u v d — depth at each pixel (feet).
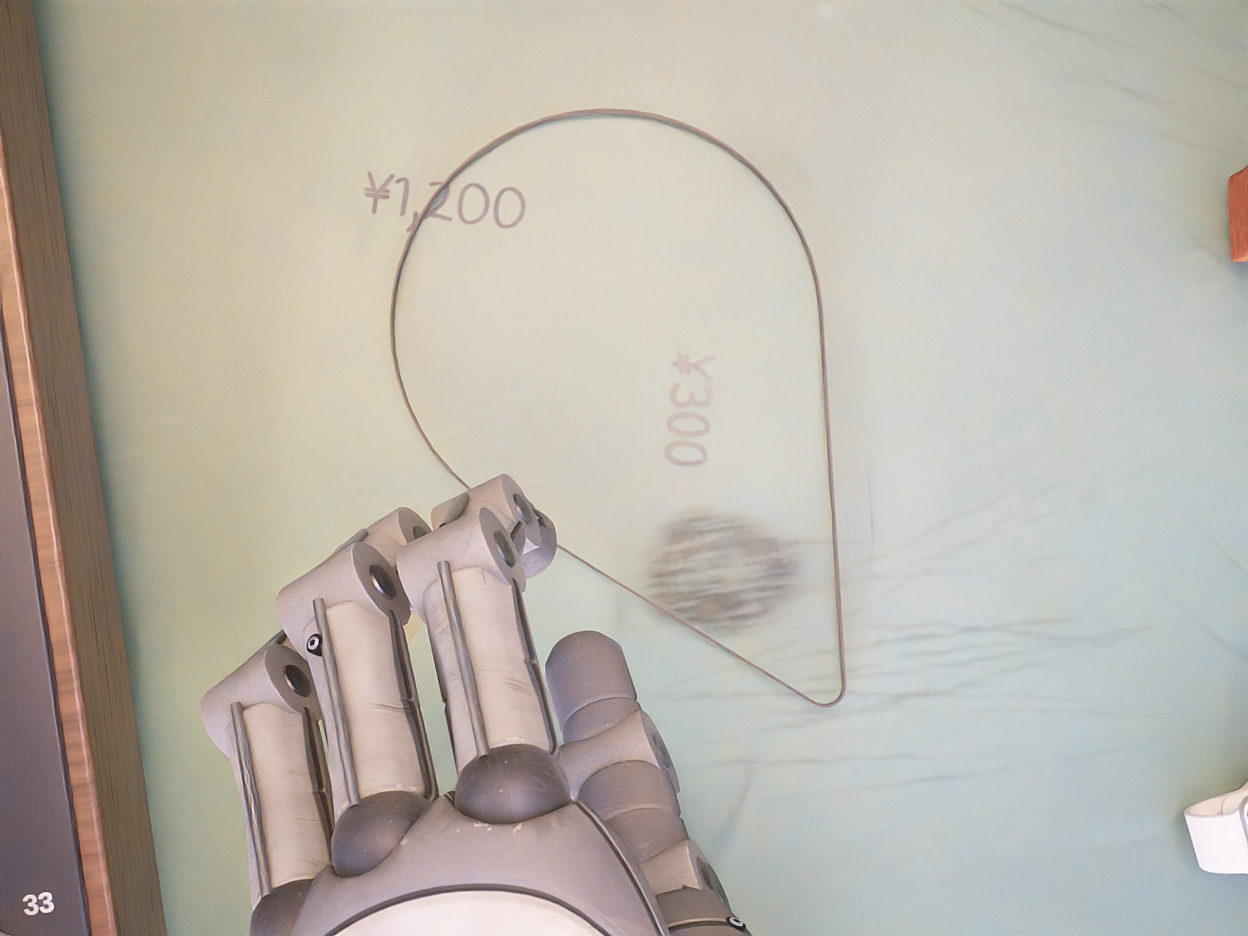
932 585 2.101
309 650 1.282
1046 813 2.093
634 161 2.115
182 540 2.103
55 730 1.842
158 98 2.117
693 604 2.100
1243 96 2.116
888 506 2.103
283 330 2.110
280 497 2.104
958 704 2.097
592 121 2.116
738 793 2.094
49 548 1.860
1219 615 2.099
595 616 2.100
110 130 2.116
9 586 1.846
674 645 2.099
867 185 2.114
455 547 1.278
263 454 2.106
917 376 2.107
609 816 1.384
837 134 2.116
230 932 2.090
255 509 2.104
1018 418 2.106
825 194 2.114
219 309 2.110
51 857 1.838
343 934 1.174
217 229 2.113
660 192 2.114
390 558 1.378
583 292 2.111
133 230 2.113
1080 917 2.090
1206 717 2.096
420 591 1.280
